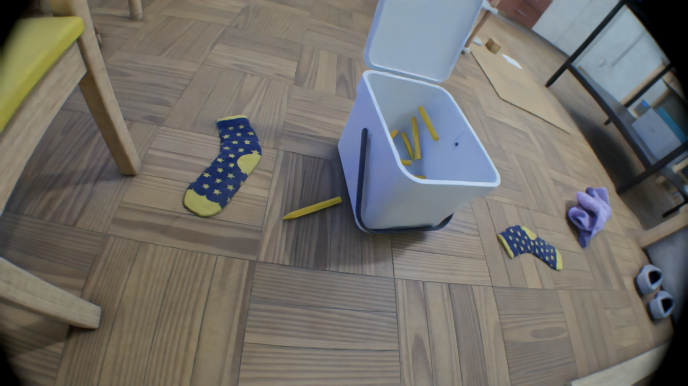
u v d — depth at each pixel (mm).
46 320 260
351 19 1042
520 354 445
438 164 528
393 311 424
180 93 539
